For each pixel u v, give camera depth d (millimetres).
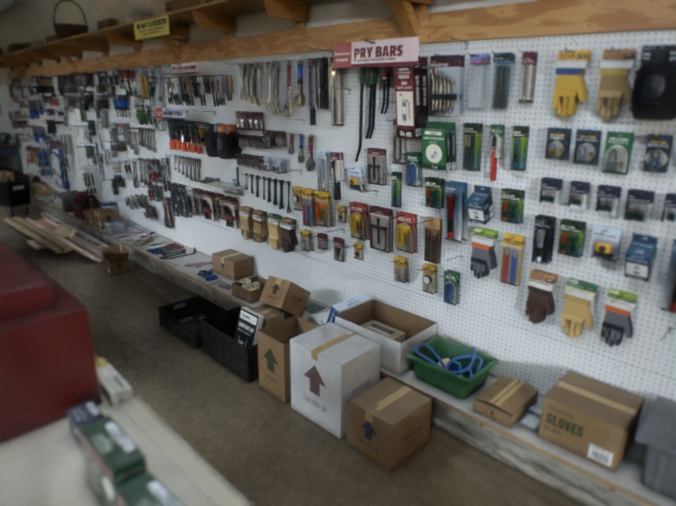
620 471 2009
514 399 2369
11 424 1288
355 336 2777
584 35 2071
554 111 2225
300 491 2246
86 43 5355
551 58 2186
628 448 2126
